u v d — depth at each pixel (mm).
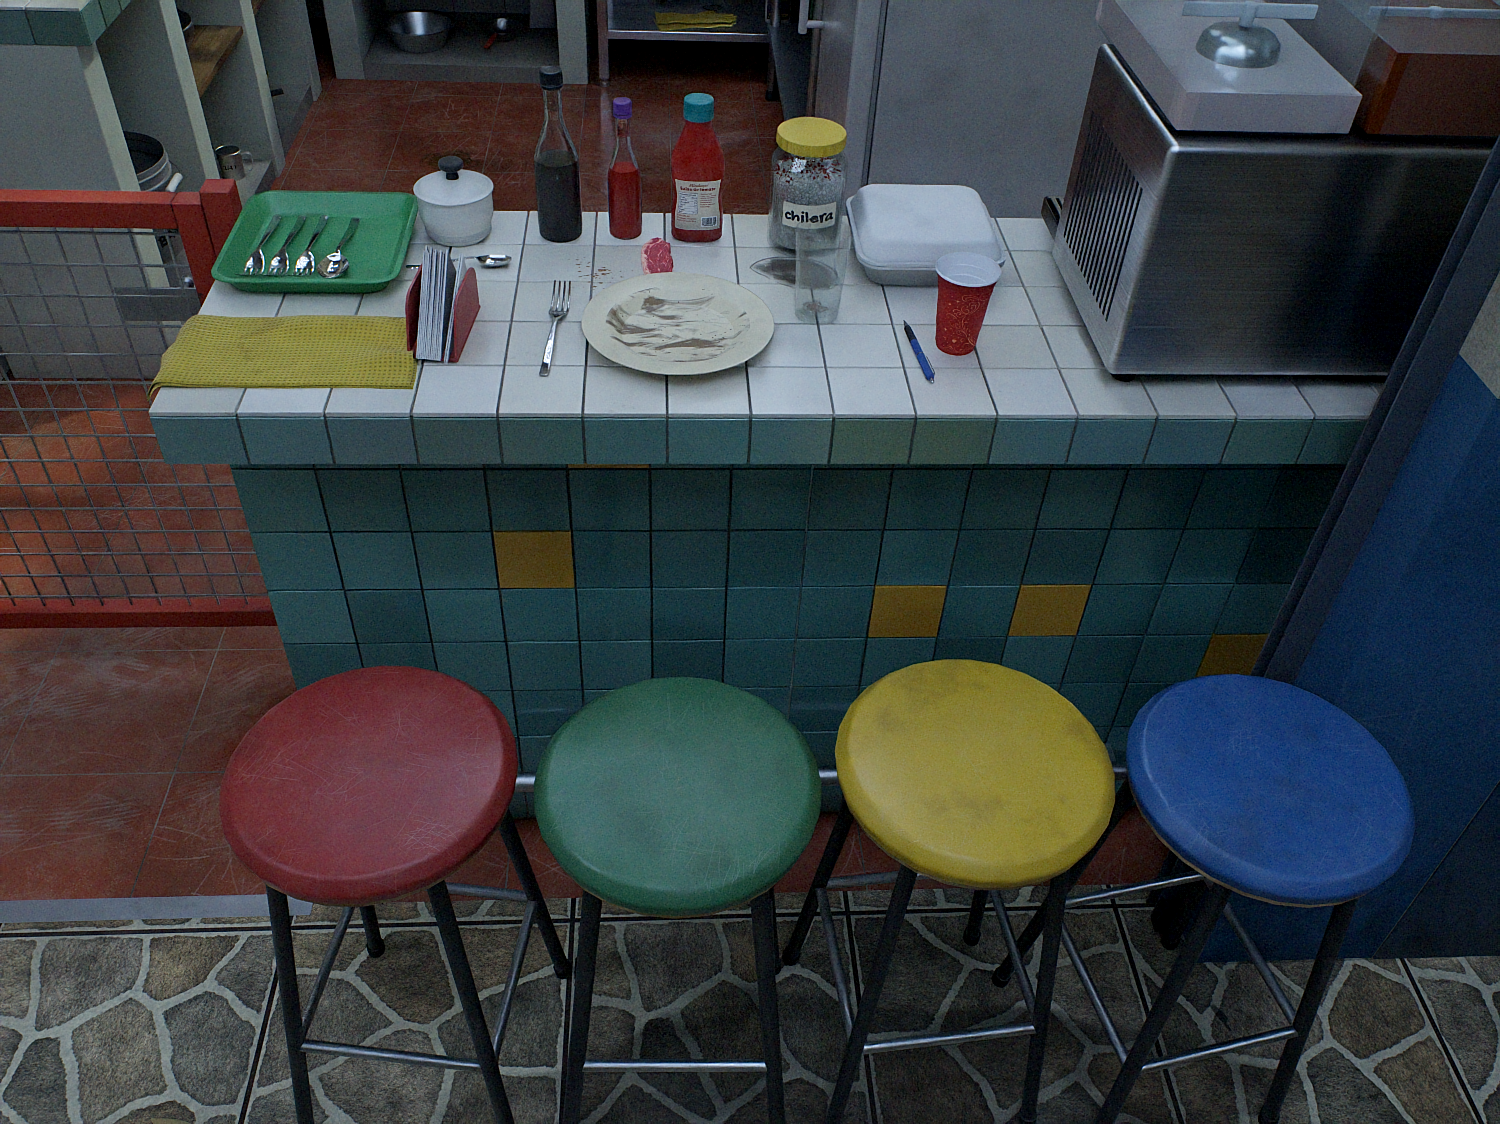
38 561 2588
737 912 2054
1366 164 1344
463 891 1779
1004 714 1491
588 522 1717
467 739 1428
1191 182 1346
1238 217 1377
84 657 2400
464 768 1397
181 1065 1826
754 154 4175
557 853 1338
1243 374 1524
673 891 1297
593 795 1377
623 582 1796
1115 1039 1656
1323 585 1569
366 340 1529
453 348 1521
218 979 1927
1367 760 1465
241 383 1451
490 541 1729
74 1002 1889
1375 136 1358
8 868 2054
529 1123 1787
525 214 1793
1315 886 1342
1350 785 1435
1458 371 1341
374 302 1601
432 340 1497
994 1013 1943
